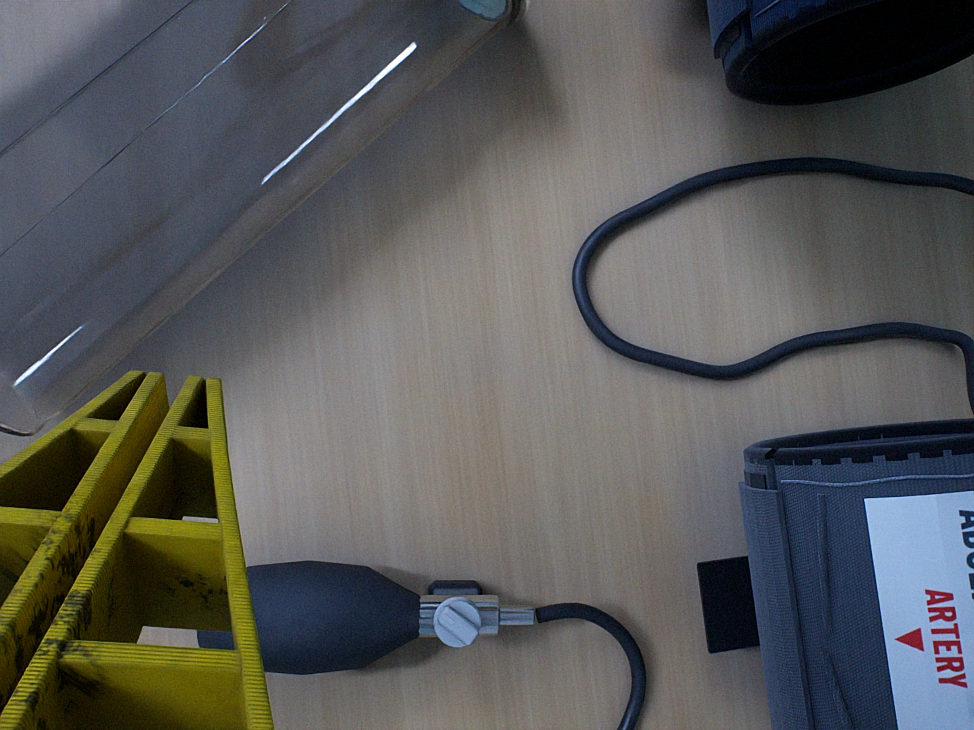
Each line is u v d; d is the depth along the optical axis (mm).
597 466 399
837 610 313
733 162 418
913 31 399
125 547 85
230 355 381
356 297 390
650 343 406
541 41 409
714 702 399
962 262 430
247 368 381
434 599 360
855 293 422
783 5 330
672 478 403
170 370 377
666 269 410
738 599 373
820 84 417
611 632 379
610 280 406
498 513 392
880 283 424
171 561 86
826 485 313
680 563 401
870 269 424
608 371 403
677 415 406
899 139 430
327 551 381
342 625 338
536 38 409
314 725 375
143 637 368
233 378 380
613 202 409
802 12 323
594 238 399
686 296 410
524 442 395
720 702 399
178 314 379
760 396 412
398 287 393
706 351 410
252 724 68
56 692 72
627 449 402
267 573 349
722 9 357
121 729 77
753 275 416
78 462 98
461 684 384
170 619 92
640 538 400
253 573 349
